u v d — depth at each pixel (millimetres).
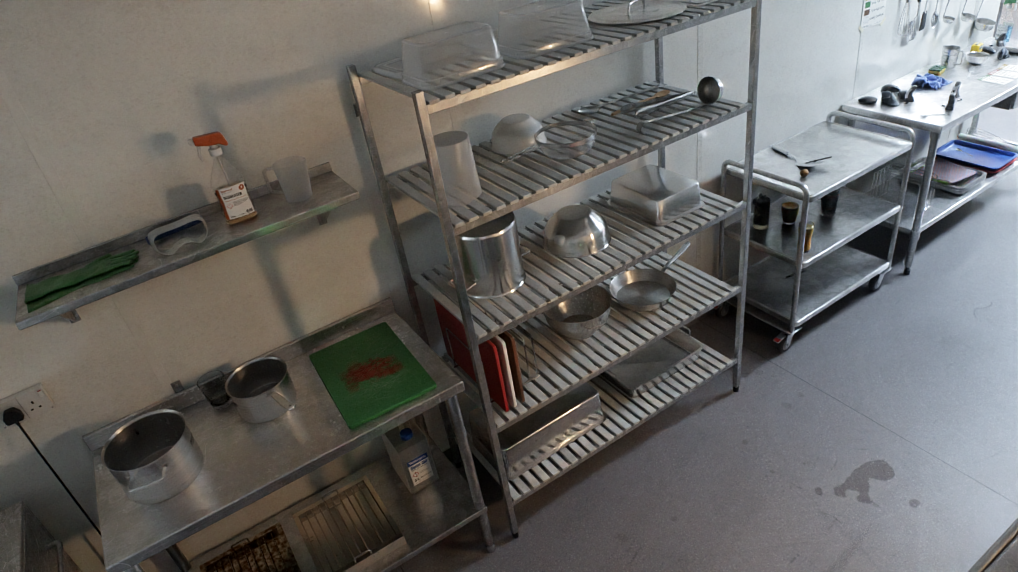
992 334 3178
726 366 2981
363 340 2347
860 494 2556
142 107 1792
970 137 4300
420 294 2554
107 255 1826
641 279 2907
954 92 3396
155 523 1785
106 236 1871
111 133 1776
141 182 1866
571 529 2628
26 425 1952
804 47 3210
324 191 2013
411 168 2279
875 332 3322
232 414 2128
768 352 3320
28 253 1779
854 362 3167
